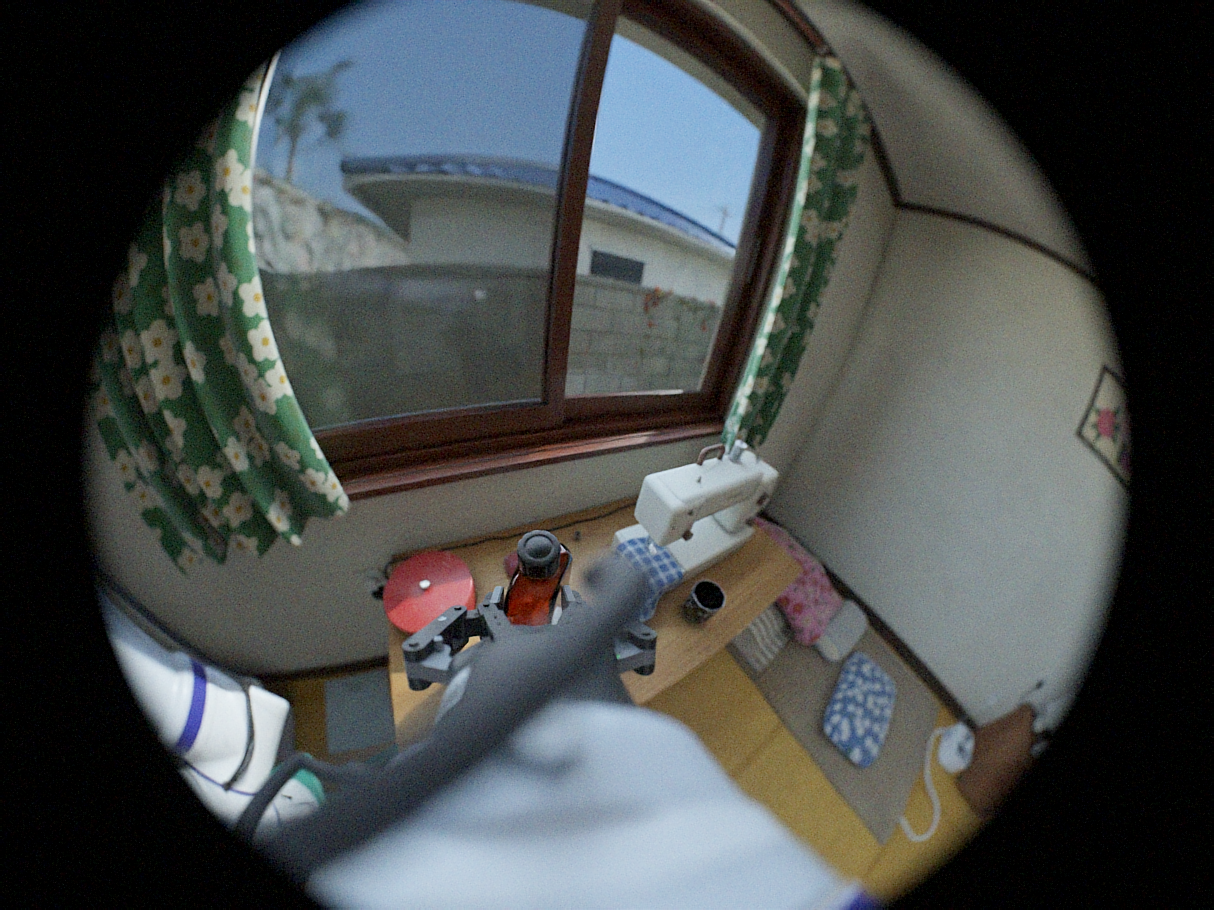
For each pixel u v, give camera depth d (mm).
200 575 236
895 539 1050
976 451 650
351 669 684
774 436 1199
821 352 992
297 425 262
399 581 433
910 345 856
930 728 536
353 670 693
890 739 581
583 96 234
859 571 1244
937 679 699
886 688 727
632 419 734
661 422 776
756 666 977
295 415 256
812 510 1521
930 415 838
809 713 789
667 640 487
